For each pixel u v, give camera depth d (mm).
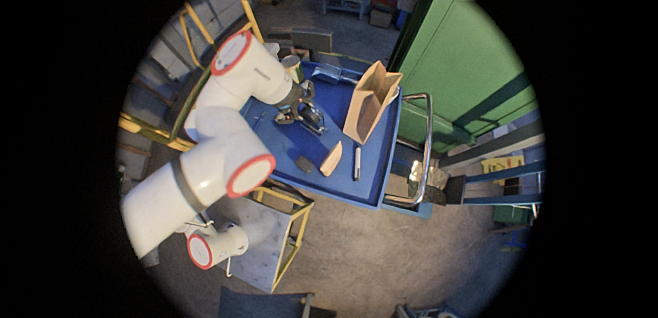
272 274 481
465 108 686
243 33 139
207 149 140
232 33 1936
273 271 484
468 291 1035
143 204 75
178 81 1546
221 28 1804
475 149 868
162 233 92
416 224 1286
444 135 1069
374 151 520
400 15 1577
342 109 552
